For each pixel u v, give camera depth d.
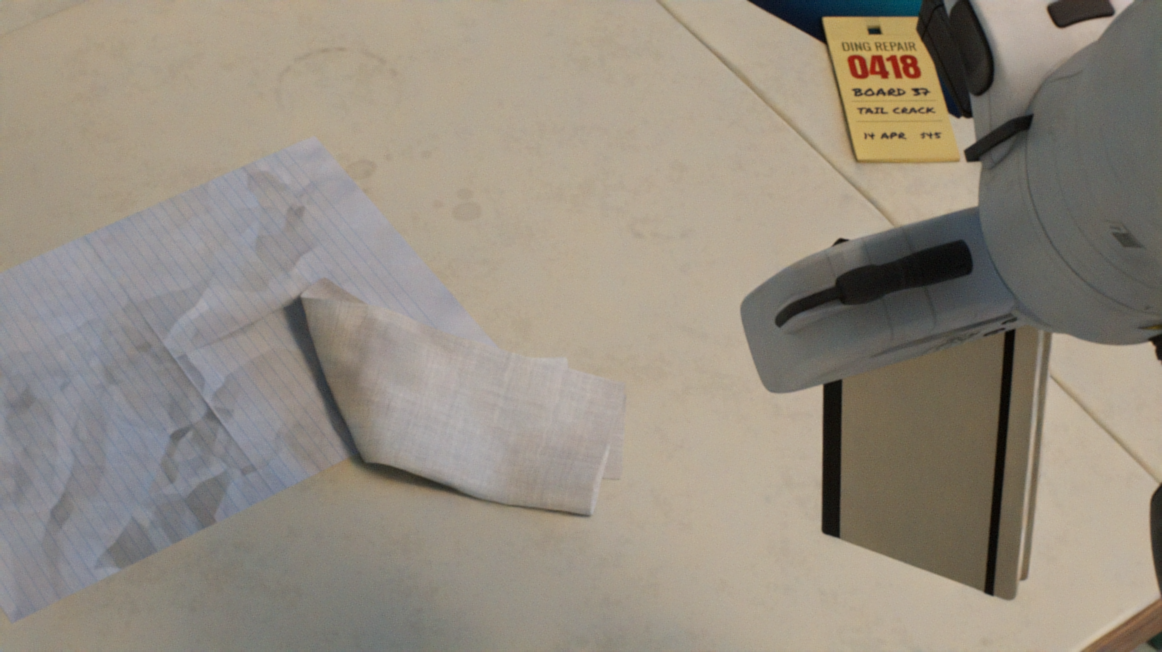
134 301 1.206
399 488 1.135
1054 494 1.155
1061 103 0.644
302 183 1.271
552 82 1.338
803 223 1.273
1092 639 1.097
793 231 1.269
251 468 1.137
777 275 0.741
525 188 1.279
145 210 1.251
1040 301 0.685
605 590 1.101
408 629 1.079
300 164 1.281
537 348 1.201
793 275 0.730
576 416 1.161
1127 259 0.631
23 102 1.303
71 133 1.288
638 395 1.184
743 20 1.386
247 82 1.324
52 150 1.278
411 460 1.127
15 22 1.339
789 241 1.263
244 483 1.130
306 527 1.115
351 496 1.130
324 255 1.236
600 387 1.173
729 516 1.135
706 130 1.319
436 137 1.302
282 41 1.349
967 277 0.724
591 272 1.239
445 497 1.133
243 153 1.285
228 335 1.194
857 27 1.382
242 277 1.222
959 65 0.739
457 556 1.109
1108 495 1.157
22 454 1.133
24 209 1.246
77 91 1.312
